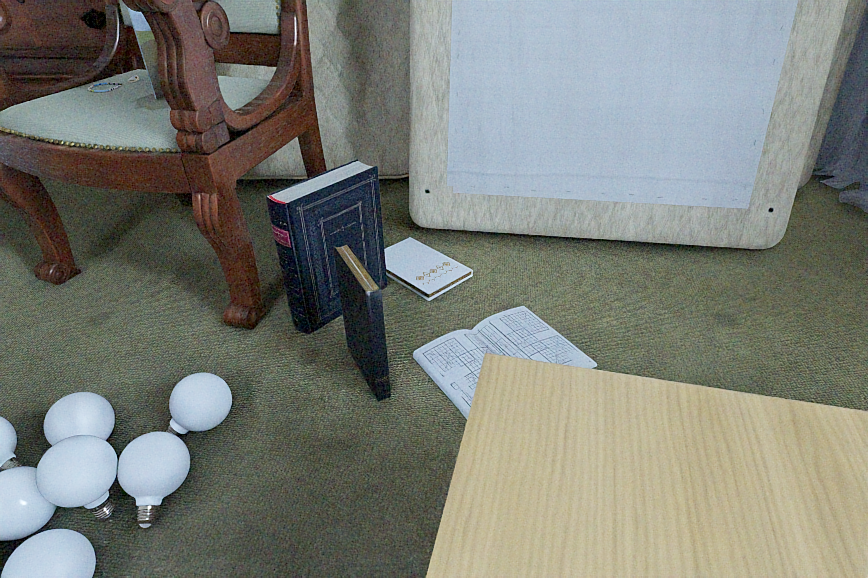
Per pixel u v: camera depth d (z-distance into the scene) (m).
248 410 0.933
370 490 0.800
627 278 1.241
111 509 0.767
